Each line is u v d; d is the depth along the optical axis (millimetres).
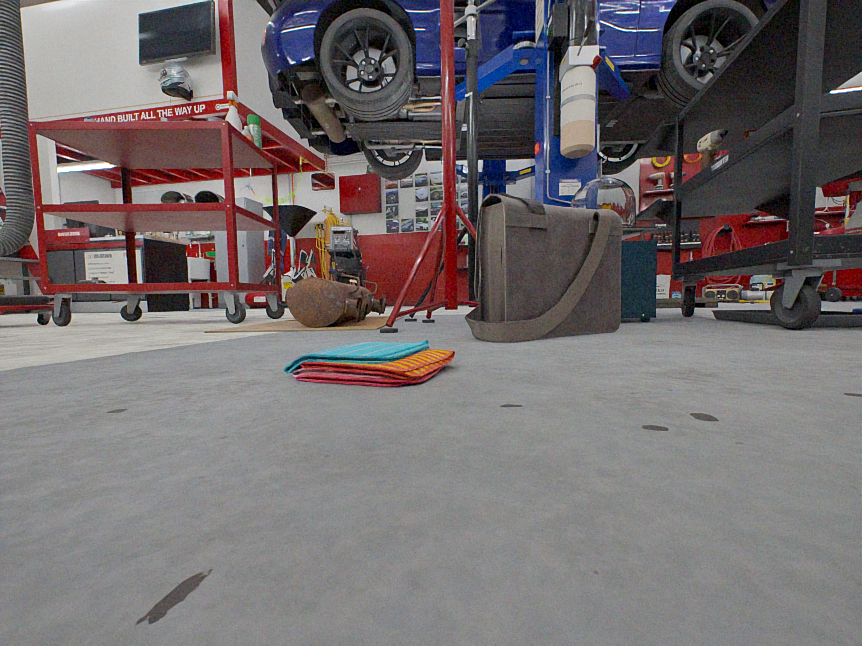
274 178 2177
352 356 453
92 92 4818
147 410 353
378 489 197
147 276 4599
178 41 4349
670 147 1797
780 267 1039
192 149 1932
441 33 1310
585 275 952
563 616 118
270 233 6530
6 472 230
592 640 110
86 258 4733
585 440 260
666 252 5384
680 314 1981
